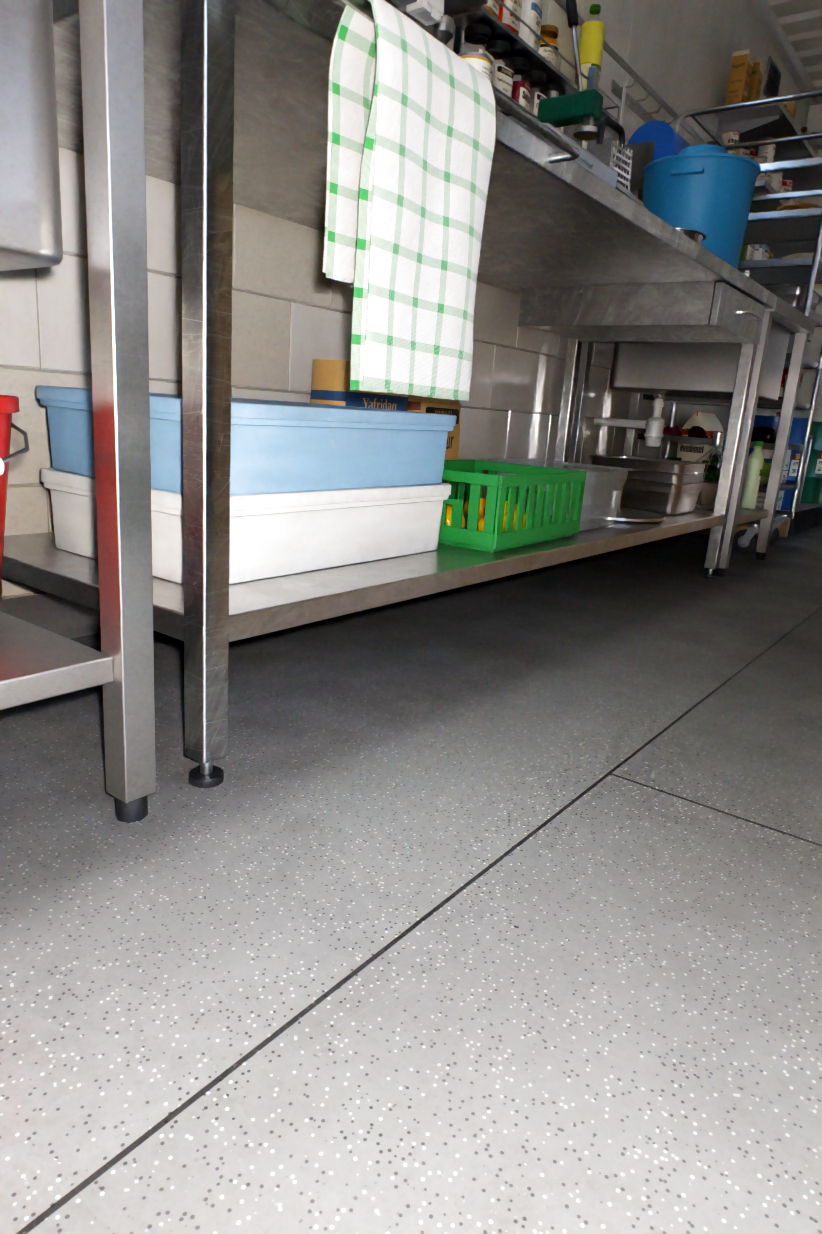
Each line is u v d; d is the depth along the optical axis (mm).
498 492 1477
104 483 795
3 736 1085
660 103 3063
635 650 1725
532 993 671
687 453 3827
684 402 3566
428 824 934
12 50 666
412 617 1868
